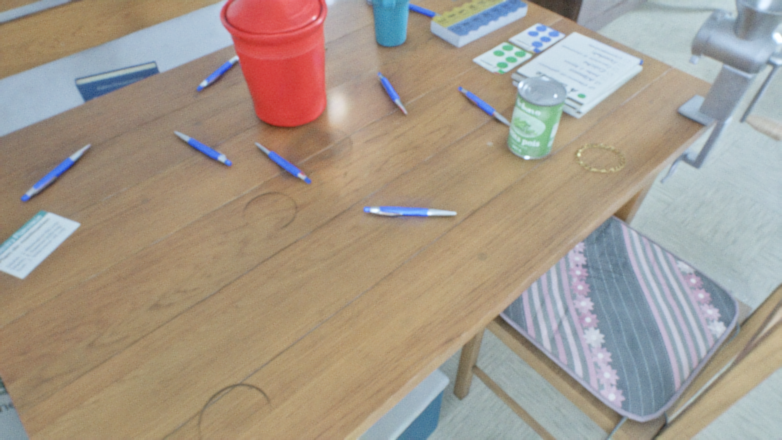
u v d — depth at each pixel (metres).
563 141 0.905
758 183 1.905
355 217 0.791
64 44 1.316
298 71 0.842
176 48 1.572
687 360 0.927
